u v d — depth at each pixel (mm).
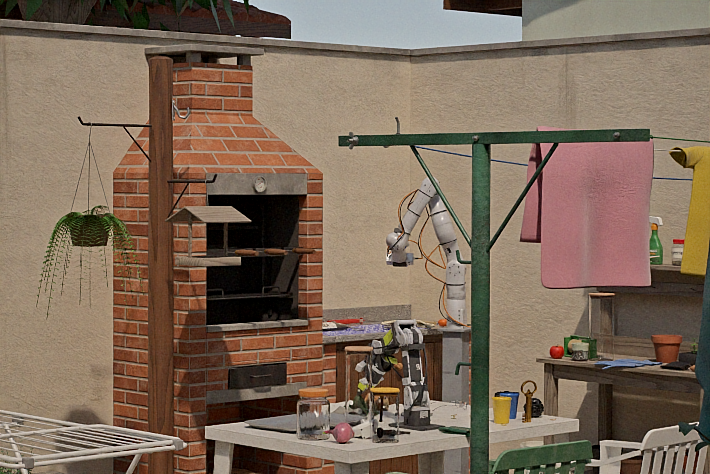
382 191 9556
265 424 6575
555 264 4685
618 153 4869
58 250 7413
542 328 9020
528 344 9091
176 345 8033
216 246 8642
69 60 8189
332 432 6260
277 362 8322
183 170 7984
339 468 6176
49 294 8147
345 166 9370
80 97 8235
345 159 9368
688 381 7790
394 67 9594
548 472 5800
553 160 4679
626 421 8639
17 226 8023
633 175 4901
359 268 9457
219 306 8714
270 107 9011
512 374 9175
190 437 7986
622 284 4873
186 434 7992
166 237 7776
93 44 8276
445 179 9498
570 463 5857
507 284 9188
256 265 8699
